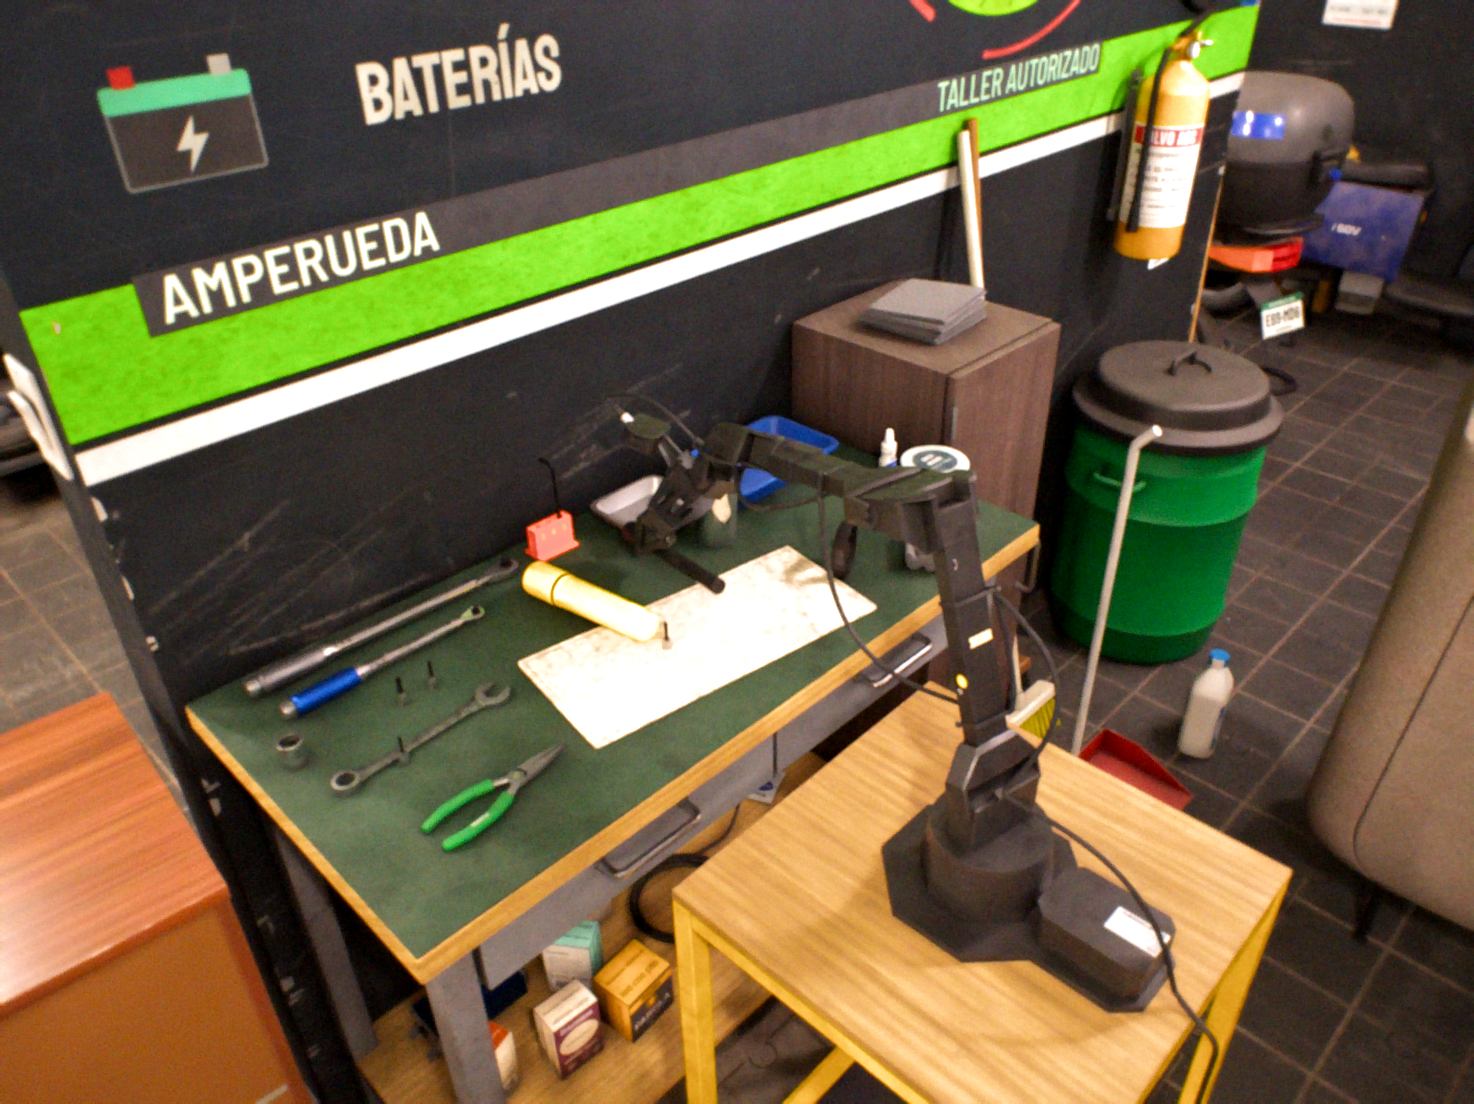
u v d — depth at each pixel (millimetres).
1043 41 1991
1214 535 2421
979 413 1674
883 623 1364
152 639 1211
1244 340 4277
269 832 1363
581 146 1371
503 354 1403
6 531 3257
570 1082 1573
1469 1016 1851
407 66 1175
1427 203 3814
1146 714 2493
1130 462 1922
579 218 1408
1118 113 2276
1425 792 1679
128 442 1115
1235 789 2295
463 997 1097
